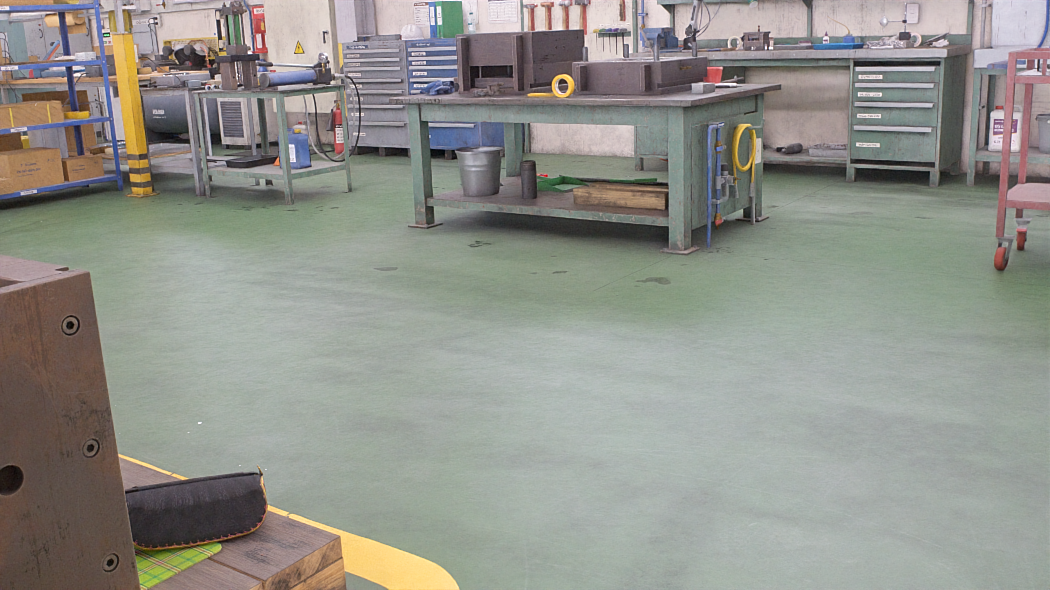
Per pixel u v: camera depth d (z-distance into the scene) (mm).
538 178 5809
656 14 7784
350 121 9048
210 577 1771
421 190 5567
